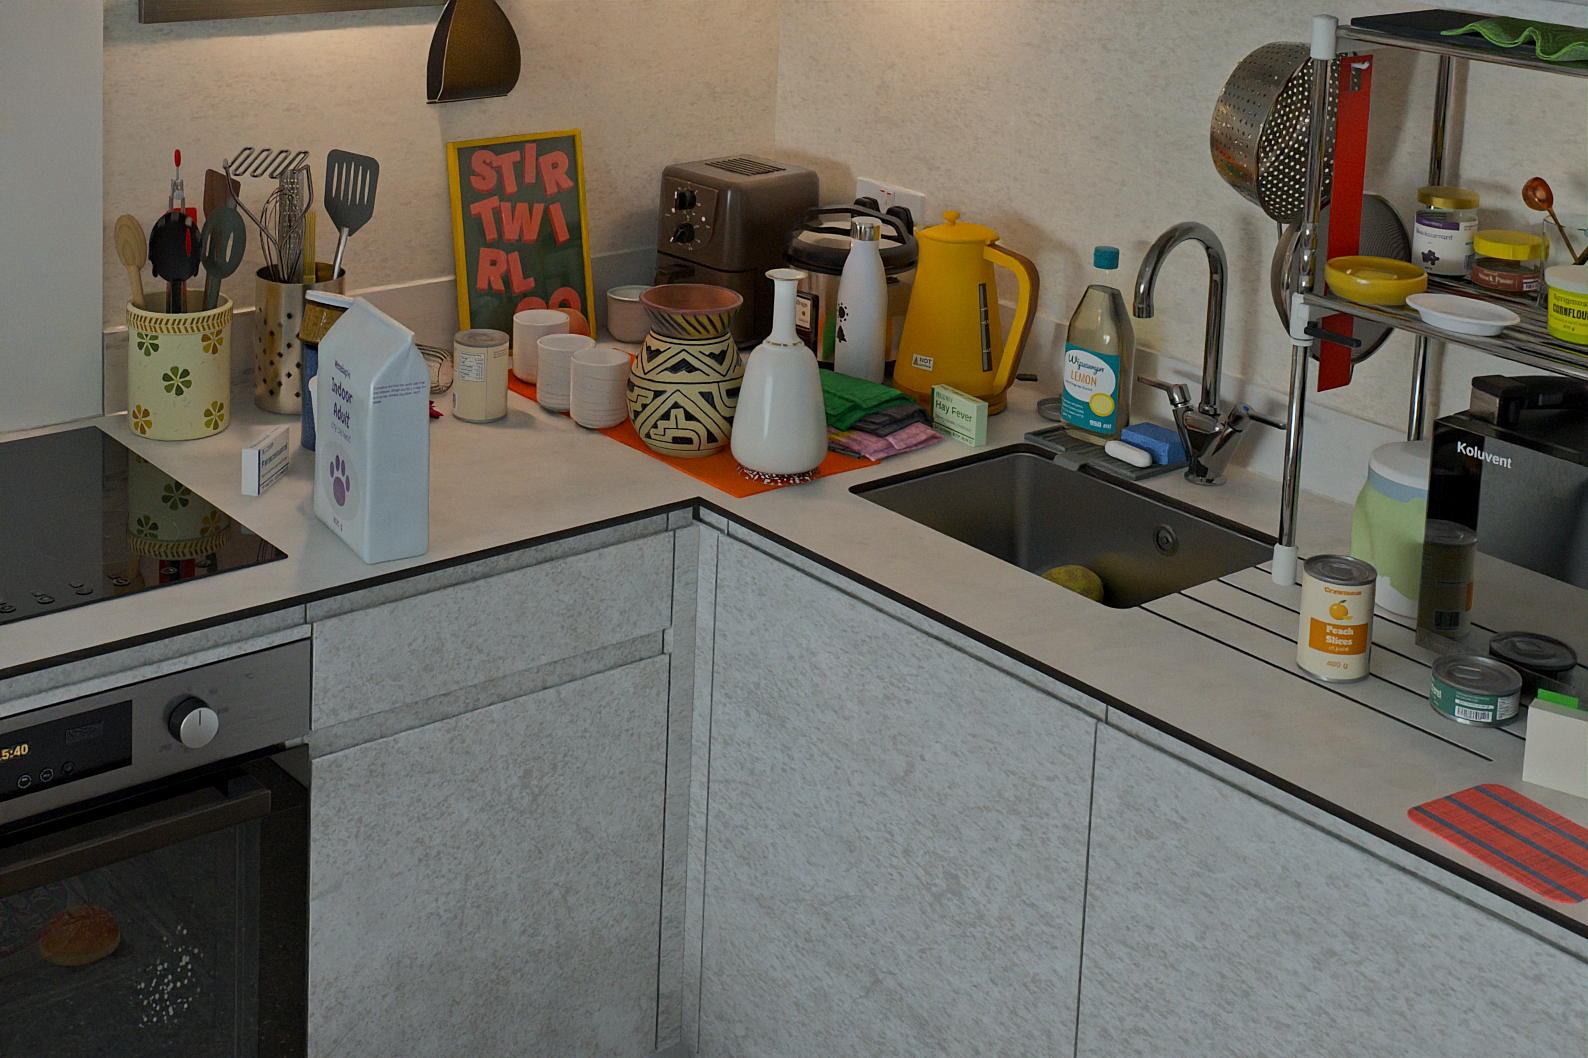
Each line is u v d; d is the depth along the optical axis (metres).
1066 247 3.148
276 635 2.394
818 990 2.629
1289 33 2.830
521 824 2.641
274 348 2.962
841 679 2.566
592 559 2.658
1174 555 2.791
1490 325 2.297
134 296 2.875
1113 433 2.945
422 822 2.548
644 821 2.764
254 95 3.027
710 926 2.789
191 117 2.972
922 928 2.481
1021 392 3.196
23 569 2.410
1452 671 2.216
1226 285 2.819
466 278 3.224
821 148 3.549
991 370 3.068
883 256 3.182
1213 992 2.159
